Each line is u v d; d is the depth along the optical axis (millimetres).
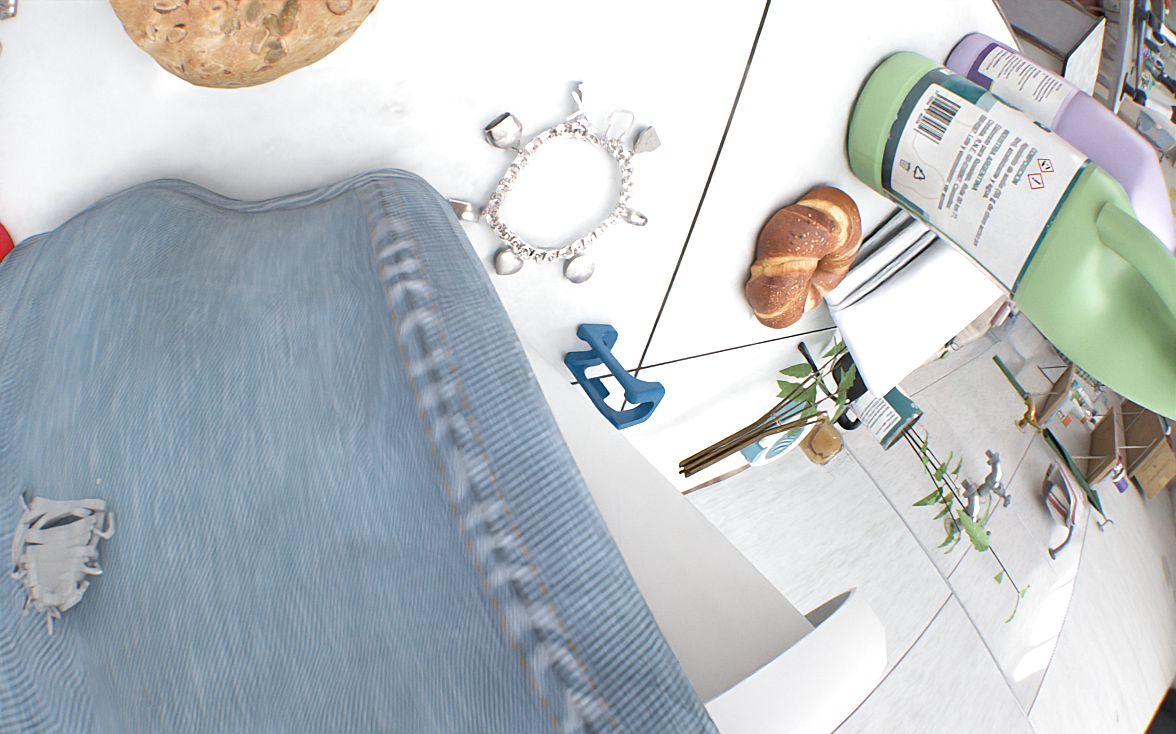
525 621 73
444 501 81
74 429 55
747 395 455
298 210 119
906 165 205
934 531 699
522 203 194
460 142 161
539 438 90
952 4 169
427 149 157
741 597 128
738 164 226
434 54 130
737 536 555
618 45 153
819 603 502
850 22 171
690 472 371
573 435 173
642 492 156
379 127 142
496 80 147
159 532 58
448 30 125
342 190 128
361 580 71
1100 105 122
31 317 62
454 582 75
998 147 149
